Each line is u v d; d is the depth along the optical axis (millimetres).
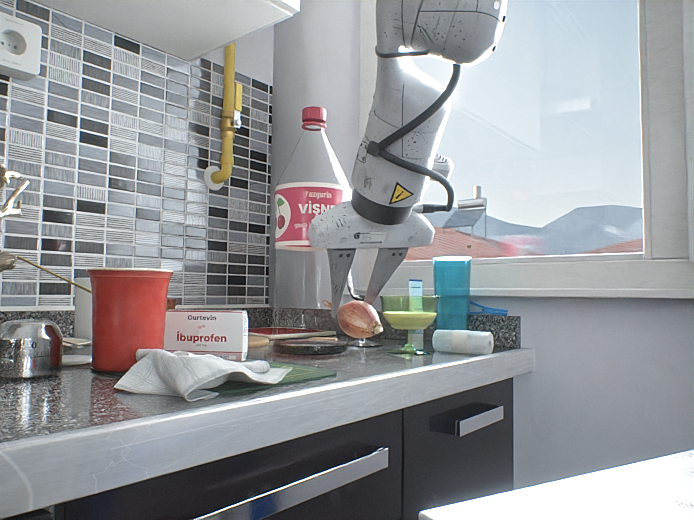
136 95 1061
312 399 482
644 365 794
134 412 388
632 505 322
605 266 863
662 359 779
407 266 1104
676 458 416
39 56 883
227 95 1170
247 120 1279
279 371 572
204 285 1173
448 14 411
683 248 796
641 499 331
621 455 807
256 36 1308
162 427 367
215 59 1212
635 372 801
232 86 1176
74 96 967
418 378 619
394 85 457
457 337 810
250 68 1291
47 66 933
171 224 1114
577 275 890
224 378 478
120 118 1034
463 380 703
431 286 1064
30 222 906
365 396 542
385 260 606
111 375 557
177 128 1131
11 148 886
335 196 740
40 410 390
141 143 1067
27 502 300
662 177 818
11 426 342
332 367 639
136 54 1063
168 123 1115
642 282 828
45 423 352
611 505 322
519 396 911
